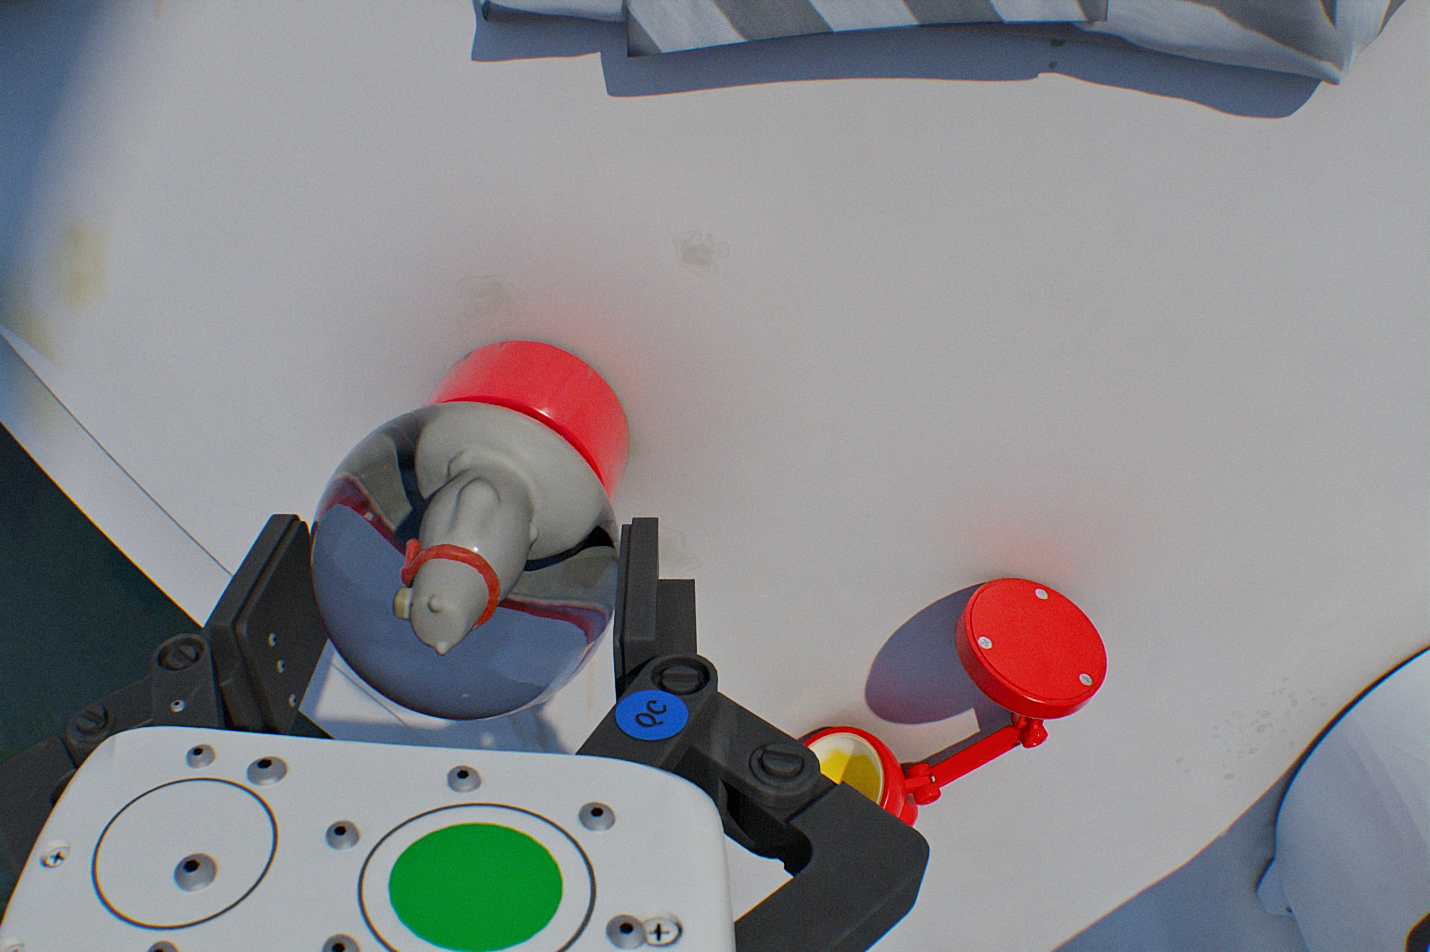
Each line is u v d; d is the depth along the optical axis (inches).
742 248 8.48
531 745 11.88
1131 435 9.11
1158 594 10.07
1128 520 9.61
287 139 8.12
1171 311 8.42
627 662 6.12
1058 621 9.61
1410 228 7.64
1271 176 7.62
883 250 8.39
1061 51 7.32
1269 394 8.74
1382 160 7.34
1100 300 8.44
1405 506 9.25
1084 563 9.92
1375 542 9.53
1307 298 8.18
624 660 6.17
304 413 9.64
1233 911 13.35
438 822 4.30
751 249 8.48
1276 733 11.13
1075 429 9.13
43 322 9.24
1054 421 9.11
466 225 8.51
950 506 9.67
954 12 6.75
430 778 4.61
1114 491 9.45
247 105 7.94
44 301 9.10
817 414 9.26
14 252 8.78
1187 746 11.28
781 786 5.34
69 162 8.23
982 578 10.09
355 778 4.53
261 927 3.52
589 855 4.22
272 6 7.44
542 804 4.51
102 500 11.19
